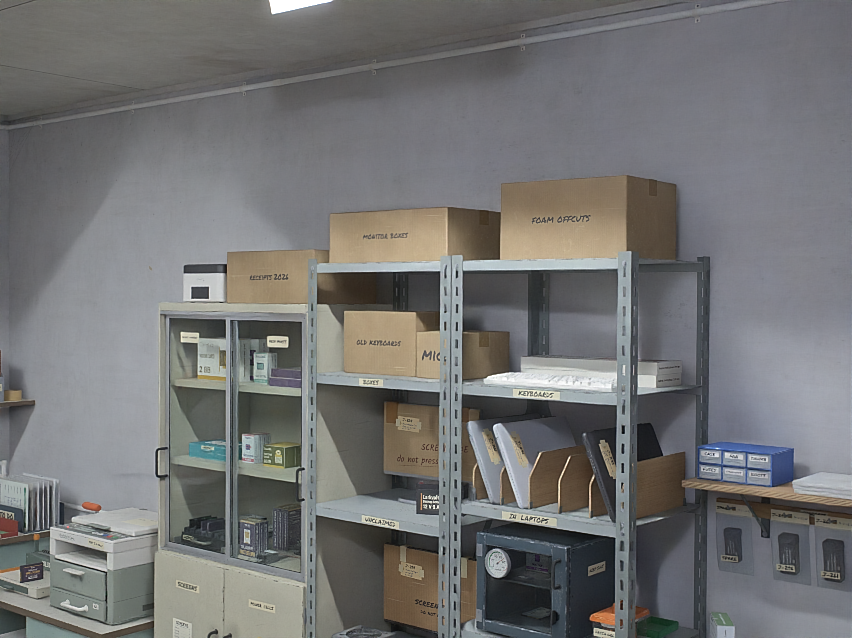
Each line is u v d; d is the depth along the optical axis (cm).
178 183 477.0
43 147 541.5
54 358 537.4
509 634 315.6
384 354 358.2
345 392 379.2
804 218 306.9
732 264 320.2
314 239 426.0
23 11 352.9
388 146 402.0
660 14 333.6
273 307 375.9
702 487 301.9
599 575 316.6
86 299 520.3
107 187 509.1
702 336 324.9
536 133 361.9
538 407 361.0
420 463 371.6
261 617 378.5
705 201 325.2
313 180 426.0
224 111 457.9
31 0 339.6
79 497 525.5
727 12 320.3
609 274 345.5
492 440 331.3
